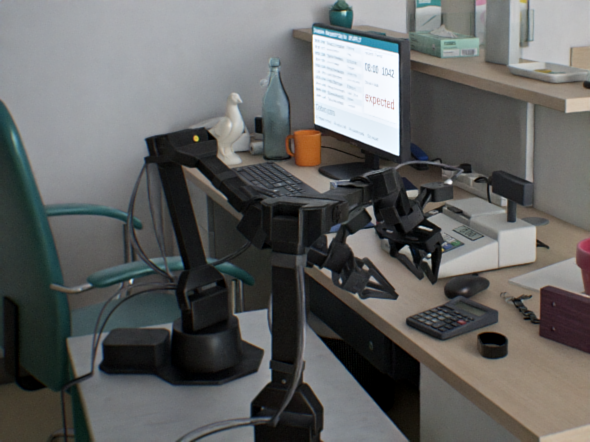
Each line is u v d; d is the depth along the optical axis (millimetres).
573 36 4218
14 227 2337
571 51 4215
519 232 2251
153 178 3551
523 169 2709
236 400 1883
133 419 1812
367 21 3798
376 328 2051
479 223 2297
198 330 1985
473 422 1799
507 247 2244
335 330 2238
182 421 1805
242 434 1760
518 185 2238
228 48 3583
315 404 1496
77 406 2170
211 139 1993
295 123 3747
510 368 1761
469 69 2693
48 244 2277
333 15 3594
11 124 2206
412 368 2048
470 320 1922
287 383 1497
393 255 1887
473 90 2943
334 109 3127
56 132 3379
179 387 1935
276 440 1509
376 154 2932
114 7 3387
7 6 3241
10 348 2506
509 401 1642
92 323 2711
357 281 1845
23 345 2460
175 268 2382
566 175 2585
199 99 3571
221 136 3174
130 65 3445
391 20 3840
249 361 2025
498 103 2833
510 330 1922
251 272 3256
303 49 3707
